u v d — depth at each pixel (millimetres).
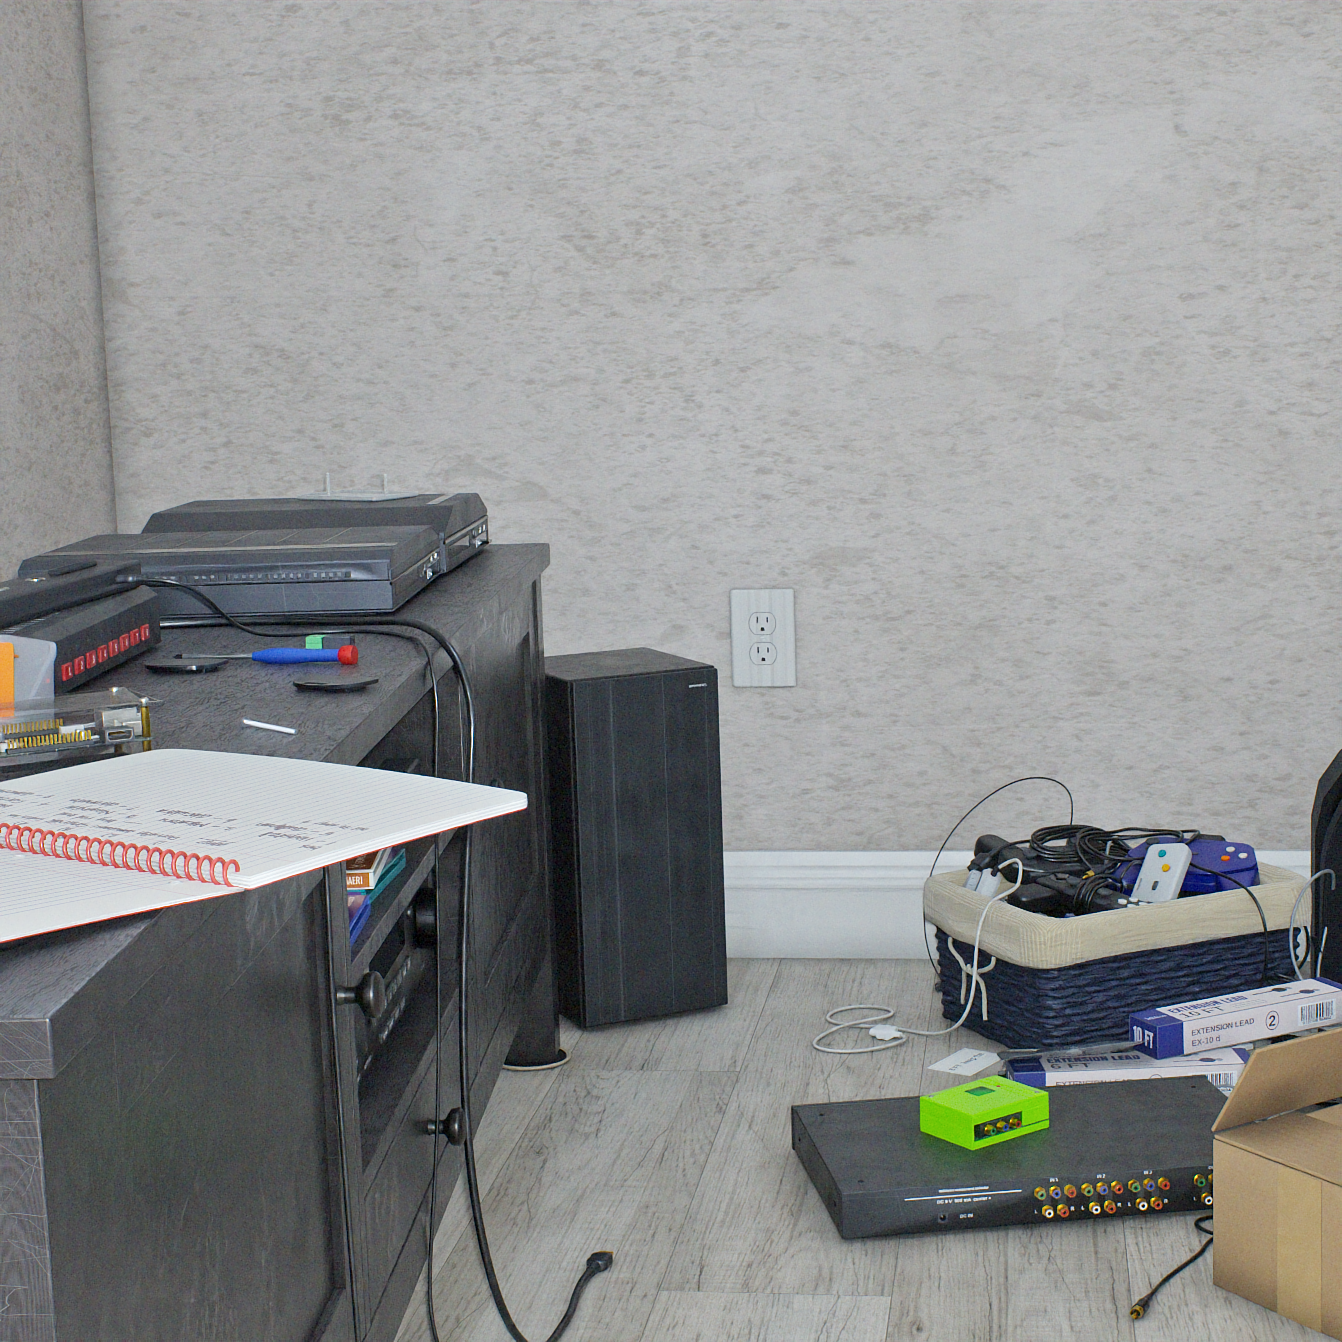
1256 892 2776
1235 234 2992
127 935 1047
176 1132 1180
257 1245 1342
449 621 2074
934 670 3124
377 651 1904
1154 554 3063
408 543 2213
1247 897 2769
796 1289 2121
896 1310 2070
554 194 3102
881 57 3020
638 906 2894
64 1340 968
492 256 3125
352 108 3122
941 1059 2746
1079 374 3044
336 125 3128
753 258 3079
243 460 3211
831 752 3158
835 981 3075
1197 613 3067
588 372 3129
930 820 3153
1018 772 3128
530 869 2656
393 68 3107
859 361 3079
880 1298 2096
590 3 3060
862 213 3052
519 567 2490
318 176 3141
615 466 3143
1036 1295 2091
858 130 3037
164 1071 1162
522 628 2579
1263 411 3019
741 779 3180
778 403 3101
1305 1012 2669
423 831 1221
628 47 3062
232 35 3130
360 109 3121
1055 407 3054
